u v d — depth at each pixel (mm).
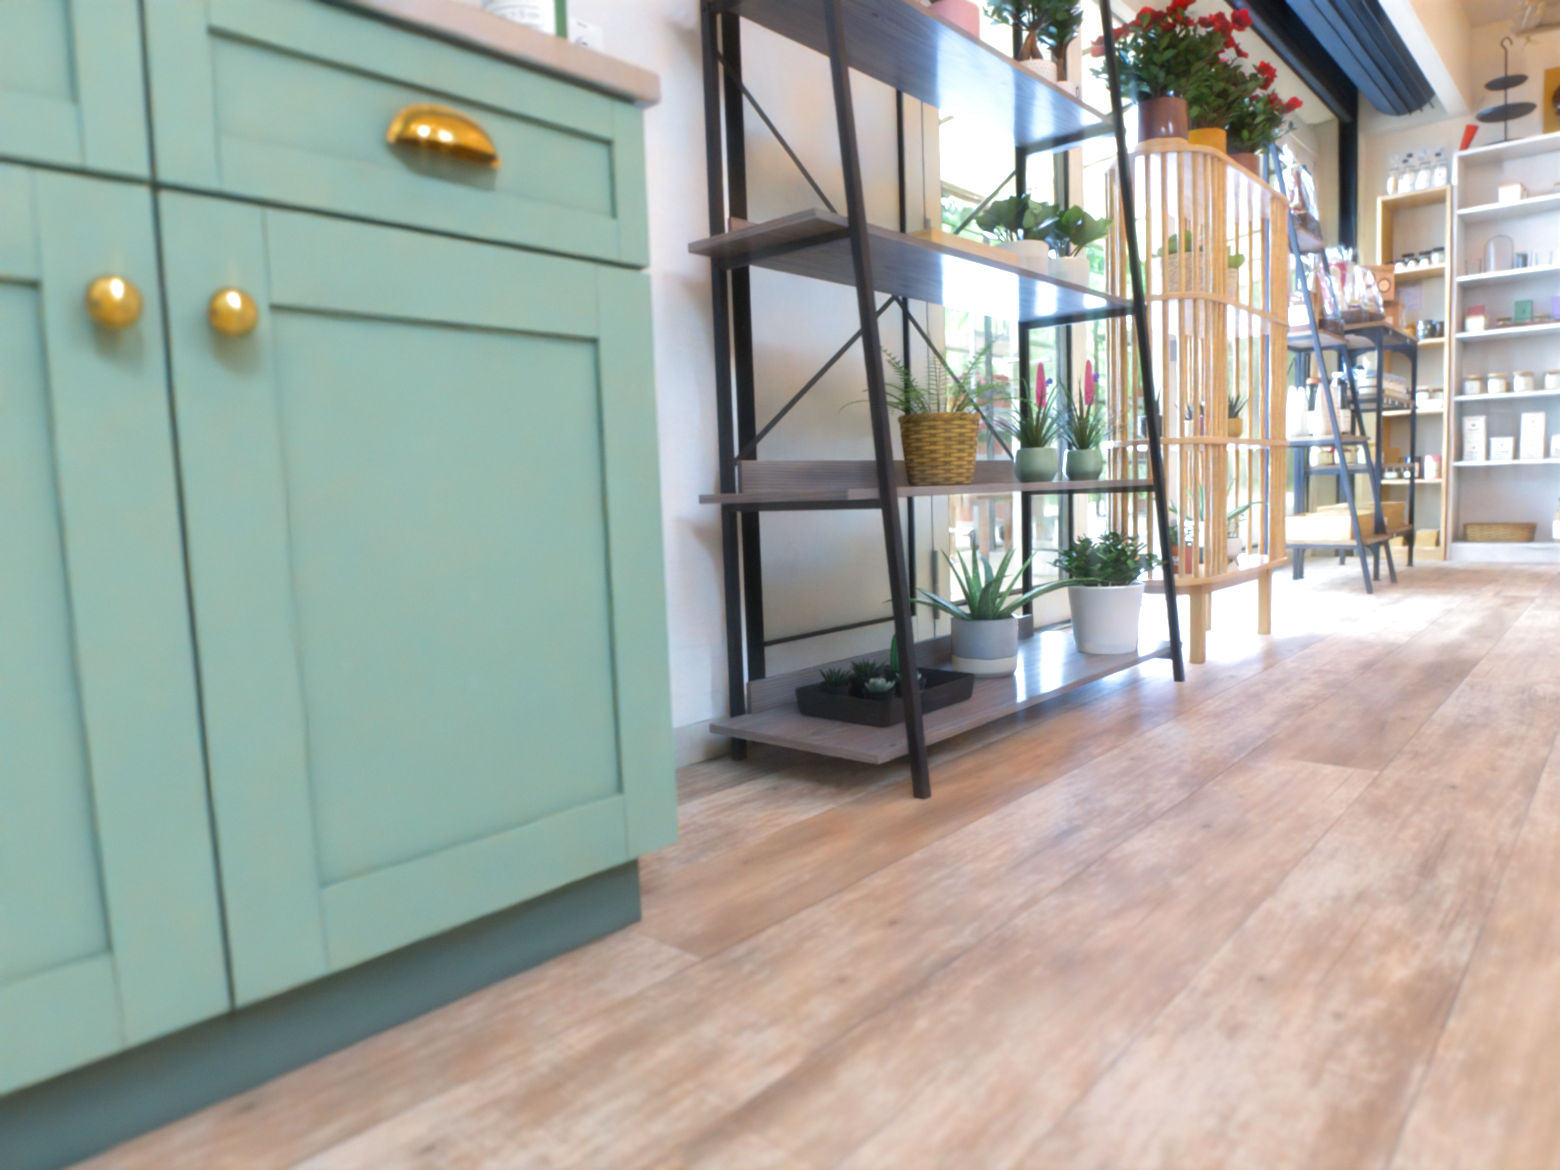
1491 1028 805
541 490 926
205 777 723
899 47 1794
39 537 638
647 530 1013
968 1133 707
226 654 719
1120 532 2434
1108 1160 671
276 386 746
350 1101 769
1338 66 4855
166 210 678
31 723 638
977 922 1053
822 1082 776
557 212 917
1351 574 4444
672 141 1635
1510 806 1334
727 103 1740
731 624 1707
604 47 1525
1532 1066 750
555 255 987
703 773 1659
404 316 811
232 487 718
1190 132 2541
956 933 1029
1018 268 1847
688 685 1711
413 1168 688
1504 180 4816
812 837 1333
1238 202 2703
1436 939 965
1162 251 2298
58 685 649
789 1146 700
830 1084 773
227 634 719
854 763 1686
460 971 926
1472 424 4829
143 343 671
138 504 673
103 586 659
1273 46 4191
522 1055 829
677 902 1135
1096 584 2254
